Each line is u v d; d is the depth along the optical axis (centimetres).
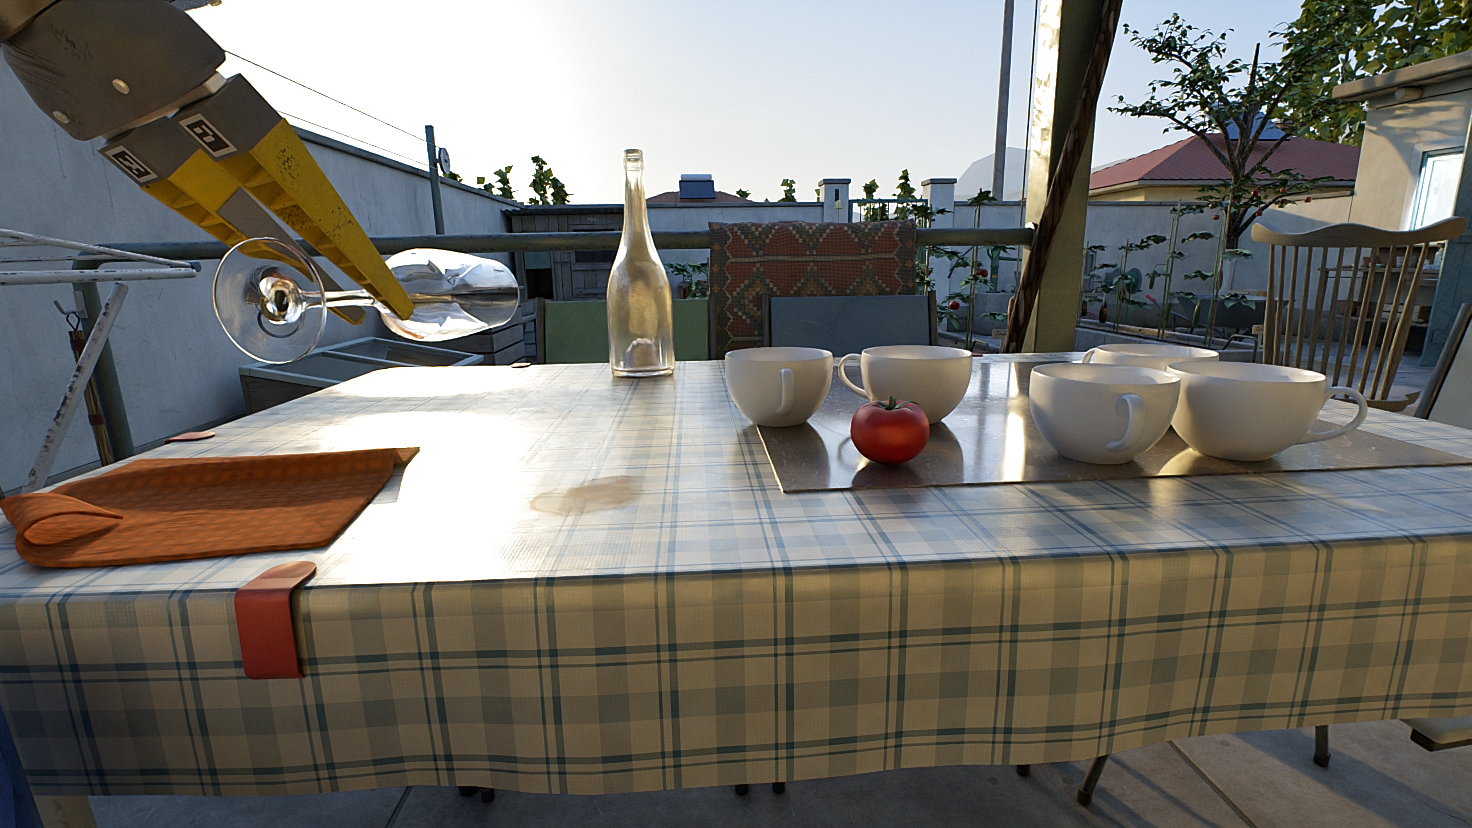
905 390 59.1
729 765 34.8
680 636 33.4
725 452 54.6
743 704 34.3
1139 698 36.0
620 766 34.2
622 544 37.0
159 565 34.8
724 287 150.2
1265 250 795.7
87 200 205.4
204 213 34.4
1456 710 37.3
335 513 41.5
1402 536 36.0
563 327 143.1
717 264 148.4
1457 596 36.2
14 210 181.6
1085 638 34.9
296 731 33.0
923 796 112.8
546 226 692.6
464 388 85.3
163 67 25.0
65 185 197.7
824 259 149.7
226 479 47.3
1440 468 47.4
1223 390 47.2
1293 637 36.0
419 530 39.3
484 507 43.0
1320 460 49.2
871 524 39.3
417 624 32.6
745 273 149.1
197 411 252.0
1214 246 837.4
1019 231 152.4
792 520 40.1
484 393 81.7
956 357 64.6
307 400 79.2
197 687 32.3
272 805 111.9
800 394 59.1
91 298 143.0
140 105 26.2
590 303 143.4
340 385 89.1
